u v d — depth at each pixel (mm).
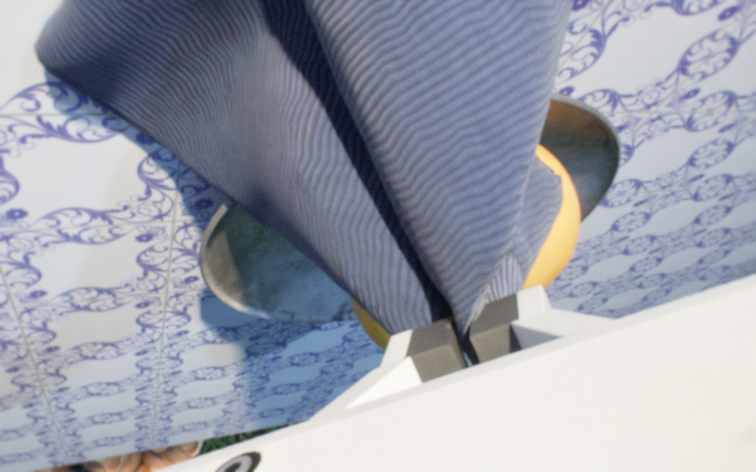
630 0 216
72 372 376
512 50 121
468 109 123
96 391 413
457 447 69
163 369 409
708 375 62
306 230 160
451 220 126
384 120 131
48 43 165
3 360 339
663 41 241
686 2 224
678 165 336
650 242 428
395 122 129
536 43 123
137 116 201
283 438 90
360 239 148
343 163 152
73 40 162
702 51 252
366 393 114
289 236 179
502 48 121
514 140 123
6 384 367
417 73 125
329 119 155
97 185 232
